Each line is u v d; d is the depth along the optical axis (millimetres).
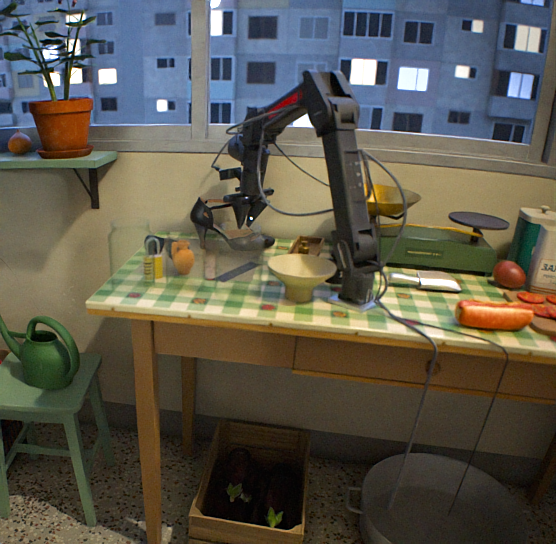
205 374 1742
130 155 1429
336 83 964
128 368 1813
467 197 1247
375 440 1697
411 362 986
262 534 1310
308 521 1542
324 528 1516
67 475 1745
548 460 1467
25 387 1413
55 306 1761
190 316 1013
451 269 1205
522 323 900
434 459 1593
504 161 1193
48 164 1330
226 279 1146
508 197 1217
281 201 1387
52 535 1516
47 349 1351
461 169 1218
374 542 1376
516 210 1226
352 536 1484
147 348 1116
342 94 960
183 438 1787
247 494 1578
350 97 944
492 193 1224
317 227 1397
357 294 992
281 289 1098
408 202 1185
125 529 1535
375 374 1021
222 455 1749
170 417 1876
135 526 1544
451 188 1248
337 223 983
